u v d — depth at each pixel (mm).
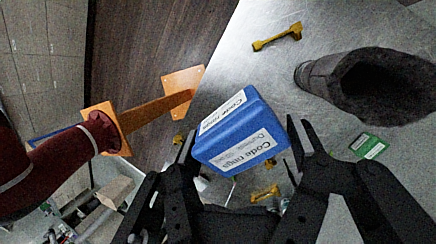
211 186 475
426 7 314
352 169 50
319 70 171
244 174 415
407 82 130
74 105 1546
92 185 2855
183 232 50
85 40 1276
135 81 1414
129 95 1509
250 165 96
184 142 115
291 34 250
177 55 1186
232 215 54
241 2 254
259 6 248
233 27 278
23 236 1745
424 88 115
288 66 277
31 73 991
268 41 255
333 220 308
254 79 309
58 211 2076
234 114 88
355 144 280
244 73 310
